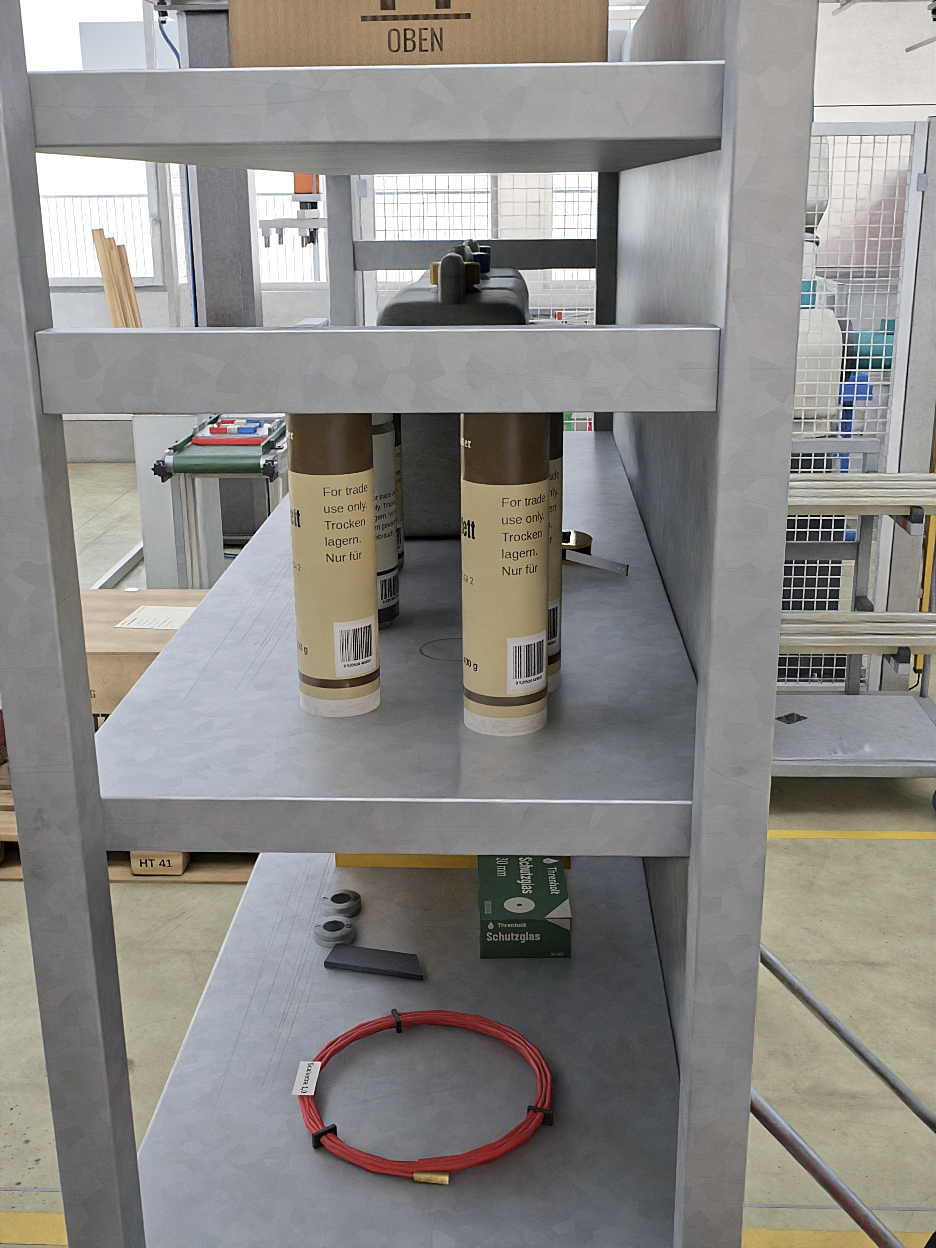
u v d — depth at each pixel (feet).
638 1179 3.037
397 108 2.127
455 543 4.289
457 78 2.110
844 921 11.486
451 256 4.152
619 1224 2.905
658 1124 3.214
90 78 2.133
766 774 2.296
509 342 2.129
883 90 28.380
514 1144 3.110
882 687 15.111
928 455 14.309
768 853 12.674
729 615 2.214
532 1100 3.304
